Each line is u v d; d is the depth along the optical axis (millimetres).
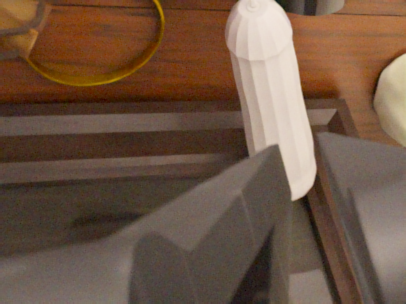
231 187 124
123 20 416
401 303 74
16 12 334
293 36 462
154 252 85
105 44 422
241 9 335
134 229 112
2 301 80
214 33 442
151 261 84
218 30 441
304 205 463
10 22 323
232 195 119
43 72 413
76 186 422
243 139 465
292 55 356
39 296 79
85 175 421
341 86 503
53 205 411
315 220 451
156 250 86
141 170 433
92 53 423
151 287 83
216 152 452
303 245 446
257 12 333
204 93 468
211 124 460
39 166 412
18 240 394
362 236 81
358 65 495
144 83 448
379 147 126
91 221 413
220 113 462
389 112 499
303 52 473
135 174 431
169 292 87
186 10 425
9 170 406
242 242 116
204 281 98
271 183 139
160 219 114
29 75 419
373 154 122
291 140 393
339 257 438
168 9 421
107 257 81
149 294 82
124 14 414
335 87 501
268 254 131
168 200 435
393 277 75
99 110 434
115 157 428
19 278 81
